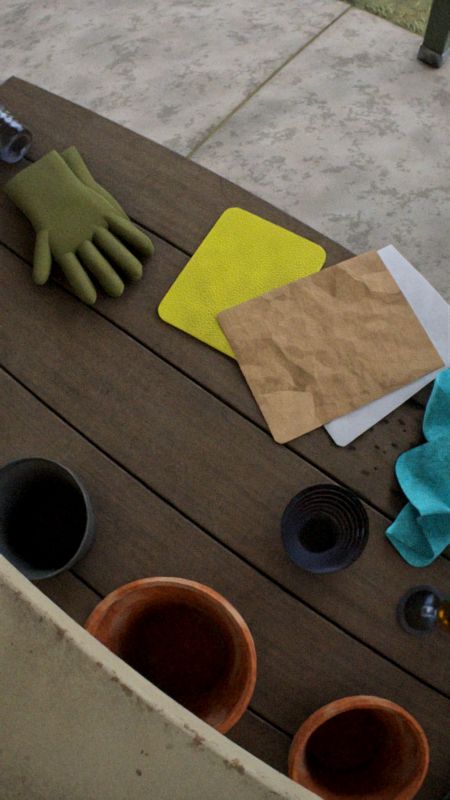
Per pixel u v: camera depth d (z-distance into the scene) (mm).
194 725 155
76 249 686
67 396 652
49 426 642
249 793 141
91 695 153
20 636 159
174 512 606
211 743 148
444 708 522
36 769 145
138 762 146
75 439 635
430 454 593
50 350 672
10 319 688
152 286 692
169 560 589
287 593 574
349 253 695
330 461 615
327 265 690
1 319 689
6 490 554
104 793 142
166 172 747
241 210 718
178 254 704
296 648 554
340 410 629
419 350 648
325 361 649
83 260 683
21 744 148
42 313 688
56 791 143
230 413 637
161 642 556
